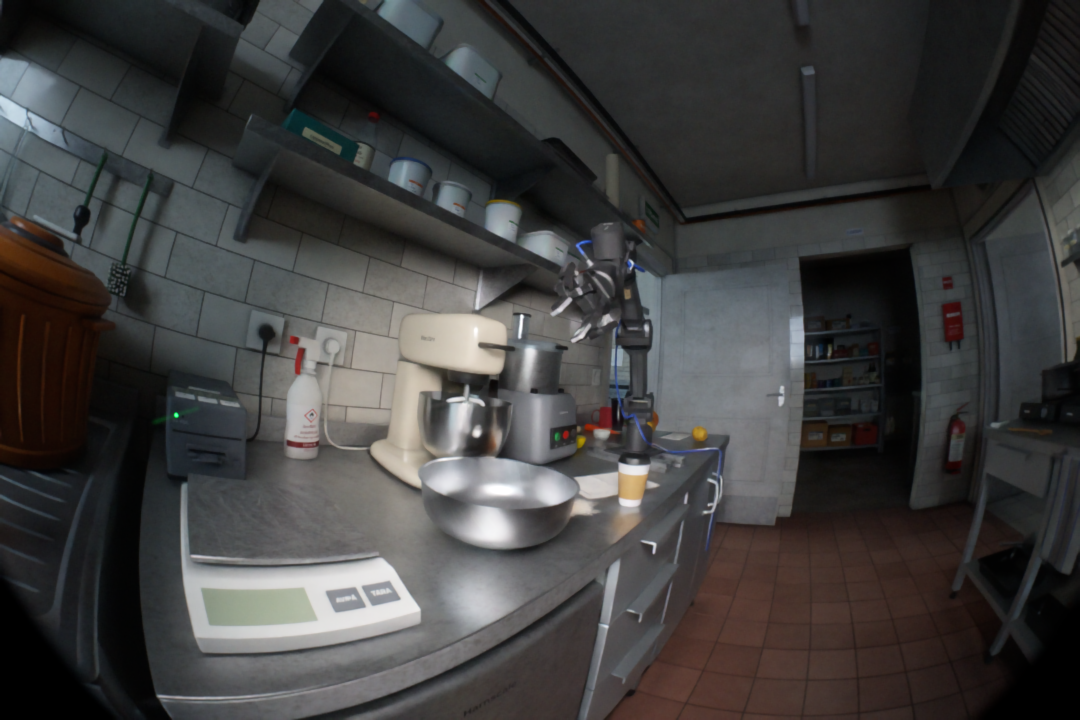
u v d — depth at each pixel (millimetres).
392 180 845
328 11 595
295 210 737
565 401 995
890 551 967
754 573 1261
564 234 1698
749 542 1647
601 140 2182
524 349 1010
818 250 2438
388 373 904
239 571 148
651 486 724
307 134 567
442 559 346
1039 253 976
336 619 160
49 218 219
